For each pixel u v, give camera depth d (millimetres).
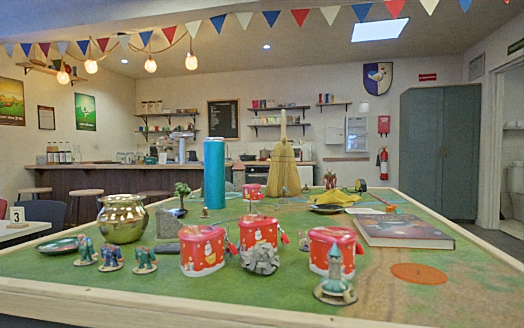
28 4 2919
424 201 4280
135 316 383
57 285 427
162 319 373
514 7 3113
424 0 2352
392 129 4873
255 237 551
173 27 2887
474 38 3981
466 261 518
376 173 4972
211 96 5598
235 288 428
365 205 1046
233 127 5510
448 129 4146
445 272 473
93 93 4909
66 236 706
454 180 4172
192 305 367
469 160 4113
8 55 3603
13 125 3660
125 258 554
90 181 3695
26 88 3819
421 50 4440
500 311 359
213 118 5594
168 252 570
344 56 4679
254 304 382
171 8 2750
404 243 592
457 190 4170
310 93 5156
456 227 711
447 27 3606
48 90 4119
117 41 3922
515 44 3297
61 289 414
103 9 2924
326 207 975
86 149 4768
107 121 5221
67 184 3783
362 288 423
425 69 4706
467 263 509
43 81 4047
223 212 958
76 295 404
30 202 1860
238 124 5475
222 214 928
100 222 614
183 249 476
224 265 514
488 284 430
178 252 568
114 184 3613
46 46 3267
